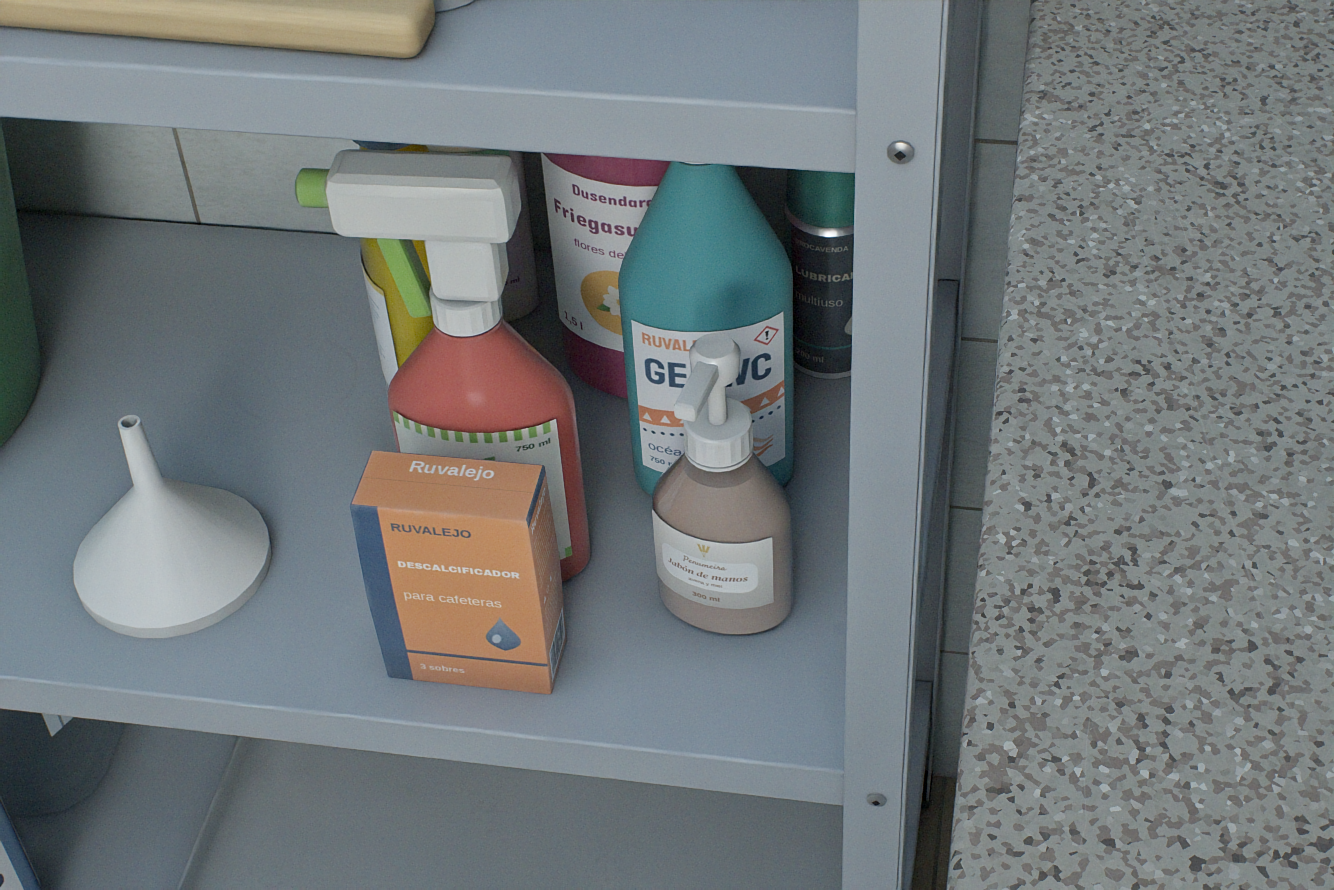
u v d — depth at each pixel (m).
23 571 1.097
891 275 0.756
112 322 1.243
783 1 0.764
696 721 1.002
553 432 0.996
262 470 1.144
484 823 1.423
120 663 1.047
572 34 0.755
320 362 1.208
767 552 0.996
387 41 0.740
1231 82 0.678
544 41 0.752
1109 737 0.488
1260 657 0.503
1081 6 0.715
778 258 1.009
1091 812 0.473
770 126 0.723
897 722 0.938
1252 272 0.608
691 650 1.035
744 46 0.743
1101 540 0.534
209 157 1.275
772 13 0.758
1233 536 0.533
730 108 0.720
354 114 0.751
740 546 0.989
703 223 0.980
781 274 1.012
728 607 1.021
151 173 1.293
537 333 1.217
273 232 1.300
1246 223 0.625
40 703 1.055
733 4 0.764
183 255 1.287
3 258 1.111
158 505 1.049
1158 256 0.616
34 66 0.762
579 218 1.086
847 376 1.175
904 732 0.943
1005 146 1.166
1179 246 0.618
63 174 1.306
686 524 0.993
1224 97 0.672
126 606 1.054
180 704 1.033
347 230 0.924
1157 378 0.577
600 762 1.005
